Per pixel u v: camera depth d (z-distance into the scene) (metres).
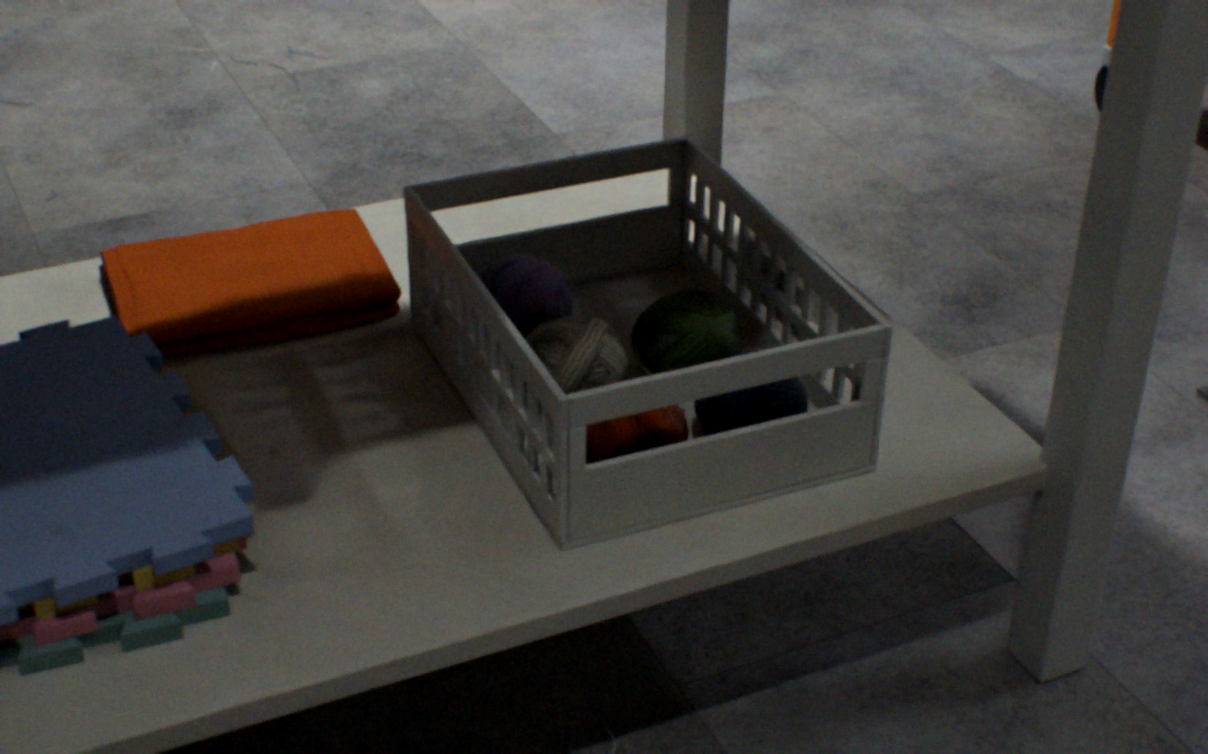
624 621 1.412
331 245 1.483
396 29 2.423
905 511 1.239
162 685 1.083
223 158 2.090
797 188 2.041
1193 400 1.684
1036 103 2.243
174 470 1.171
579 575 1.174
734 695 1.343
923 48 2.386
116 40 2.380
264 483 1.255
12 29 2.408
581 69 2.316
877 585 1.452
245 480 1.163
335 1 2.506
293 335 1.410
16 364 1.276
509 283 1.356
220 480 1.163
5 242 1.916
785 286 1.336
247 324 1.391
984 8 2.509
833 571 1.467
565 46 2.380
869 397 1.234
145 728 1.052
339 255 1.467
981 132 2.170
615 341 1.302
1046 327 1.792
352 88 2.259
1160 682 1.360
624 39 2.402
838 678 1.360
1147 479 1.578
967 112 2.218
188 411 1.279
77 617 1.092
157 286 1.424
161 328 1.375
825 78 2.301
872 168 2.086
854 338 1.201
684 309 1.322
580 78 2.292
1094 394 1.214
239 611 1.141
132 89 2.250
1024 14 2.492
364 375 1.372
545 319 1.360
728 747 1.298
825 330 1.292
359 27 2.427
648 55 2.357
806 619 1.416
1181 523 1.526
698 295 1.339
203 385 1.358
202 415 1.225
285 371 1.376
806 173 2.073
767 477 1.235
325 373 1.374
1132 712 1.332
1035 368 1.728
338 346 1.407
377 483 1.257
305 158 2.092
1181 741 1.308
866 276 1.874
